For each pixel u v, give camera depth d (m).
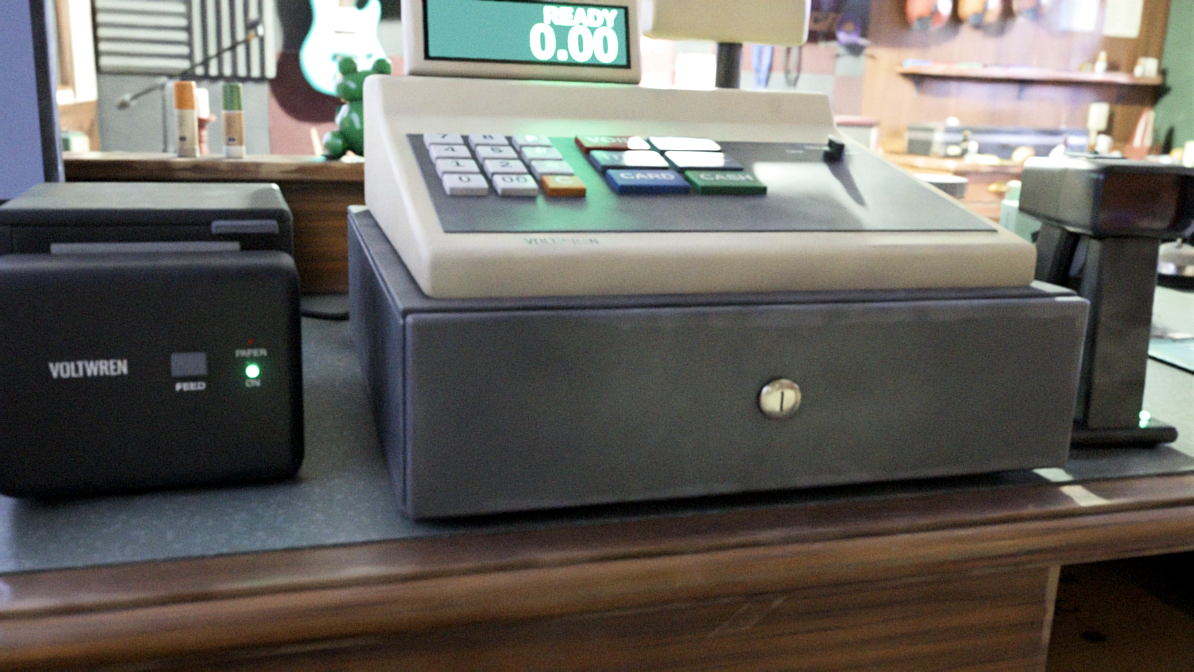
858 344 0.510
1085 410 0.623
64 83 3.403
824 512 0.523
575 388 0.473
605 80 0.741
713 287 0.515
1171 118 5.111
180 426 0.497
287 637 0.423
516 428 0.469
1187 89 5.015
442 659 0.485
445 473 0.464
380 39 4.090
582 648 0.506
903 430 0.529
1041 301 0.538
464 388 0.458
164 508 0.493
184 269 0.484
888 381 0.520
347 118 0.952
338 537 0.469
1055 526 0.533
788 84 4.622
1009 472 0.583
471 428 0.463
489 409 0.463
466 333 0.452
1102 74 4.927
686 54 4.457
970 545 0.515
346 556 0.455
